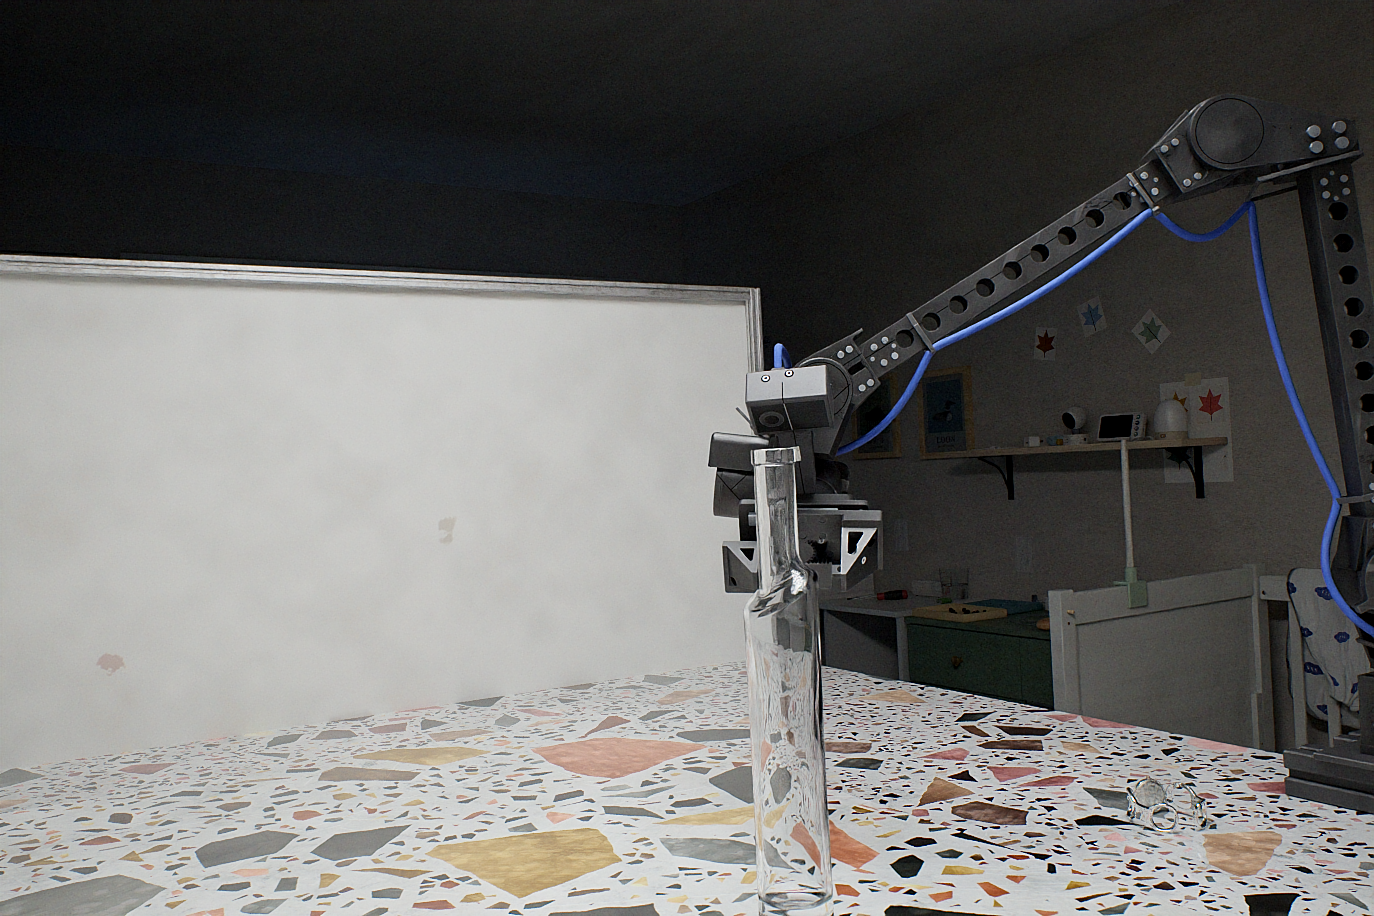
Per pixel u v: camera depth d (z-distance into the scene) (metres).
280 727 1.559
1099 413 3.509
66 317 1.447
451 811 1.126
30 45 3.151
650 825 1.050
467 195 4.884
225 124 3.906
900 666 3.690
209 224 4.343
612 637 1.812
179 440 1.507
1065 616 2.556
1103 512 3.510
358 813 1.134
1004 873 0.885
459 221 4.862
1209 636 2.846
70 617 1.438
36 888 0.960
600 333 1.819
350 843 1.040
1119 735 1.299
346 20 3.087
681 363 1.891
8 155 4.007
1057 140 3.603
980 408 3.911
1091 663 2.617
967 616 3.430
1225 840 0.937
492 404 1.725
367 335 1.635
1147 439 3.372
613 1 3.048
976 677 3.377
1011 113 3.753
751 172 4.881
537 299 1.767
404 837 1.050
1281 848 0.912
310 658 1.581
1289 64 2.980
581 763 1.289
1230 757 1.185
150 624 1.483
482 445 1.715
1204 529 3.229
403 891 0.910
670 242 5.403
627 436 1.837
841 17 3.234
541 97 3.788
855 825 1.021
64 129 3.876
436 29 3.178
